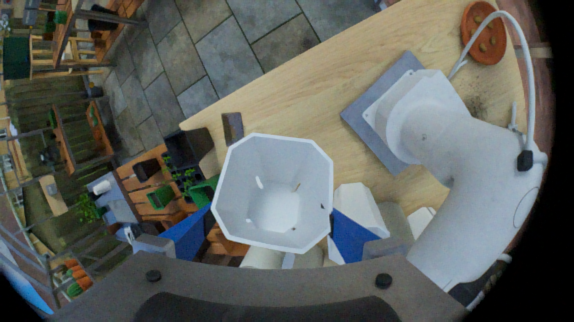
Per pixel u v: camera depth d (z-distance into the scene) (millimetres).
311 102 366
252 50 1346
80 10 1060
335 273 51
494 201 53
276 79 388
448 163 112
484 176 67
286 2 1188
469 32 213
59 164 1560
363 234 84
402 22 273
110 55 2140
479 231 55
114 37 1655
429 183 285
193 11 1496
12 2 654
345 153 353
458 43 231
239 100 430
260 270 58
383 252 60
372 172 334
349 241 88
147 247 70
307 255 376
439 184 275
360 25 306
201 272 55
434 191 280
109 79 2216
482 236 51
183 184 634
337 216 116
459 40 229
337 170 364
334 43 331
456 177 97
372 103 307
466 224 67
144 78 1875
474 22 203
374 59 306
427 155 149
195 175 606
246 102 424
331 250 253
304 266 345
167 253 71
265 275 55
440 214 97
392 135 237
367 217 237
